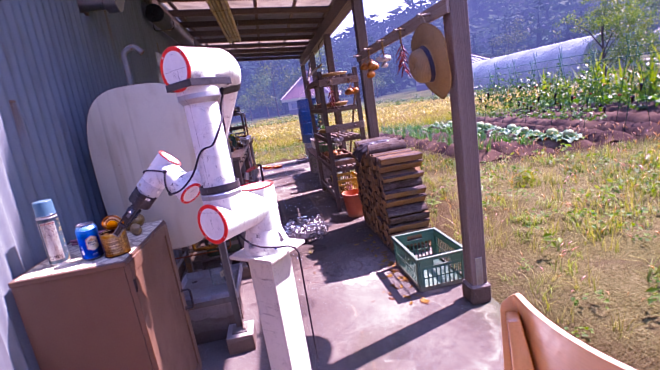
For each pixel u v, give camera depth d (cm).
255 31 564.2
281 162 905.1
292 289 130.4
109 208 175.2
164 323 146.6
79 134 184.9
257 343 206.0
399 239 270.7
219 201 106.0
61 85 174.7
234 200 107.9
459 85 187.3
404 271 259.3
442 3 182.9
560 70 873.4
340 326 210.4
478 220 202.6
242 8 445.7
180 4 425.6
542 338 59.0
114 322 125.5
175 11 434.6
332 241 341.4
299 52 809.3
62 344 124.0
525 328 65.5
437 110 1814.6
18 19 150.3
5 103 133.5
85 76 199.5
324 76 419.6
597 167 473.9
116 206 175.4
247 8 446.6
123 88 167.2
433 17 194.6
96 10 214.4
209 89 102.0
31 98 150.6
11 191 128.5
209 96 102.2
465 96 188.9
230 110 120.3
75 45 195.0
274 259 116.9
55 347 123.8
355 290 247.7
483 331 187.3
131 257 127.5
